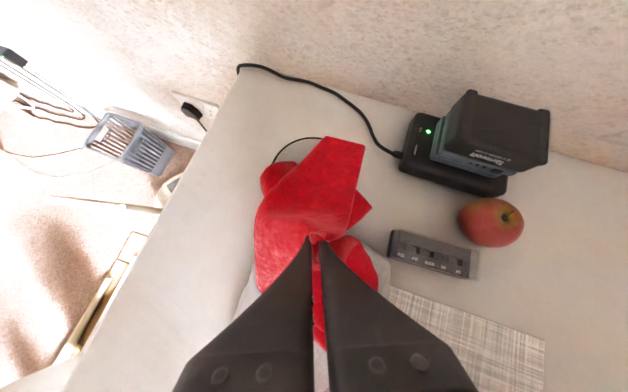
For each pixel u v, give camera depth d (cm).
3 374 84.3
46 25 53.7
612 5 19.8
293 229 15.1
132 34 46.0
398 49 30.1
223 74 48.3
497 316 26.7
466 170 28.0
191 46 43.3
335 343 6.7
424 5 24.5
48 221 101.1
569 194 31.2
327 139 21.2
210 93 57.6
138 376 24.7
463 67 29.4
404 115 34.8
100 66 64.3
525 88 29.2
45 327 88.9
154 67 55.0
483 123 22.9
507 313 26.8
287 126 34.1
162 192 103.1
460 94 33.3
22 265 95.6
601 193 31.3
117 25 44.9
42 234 99.4
